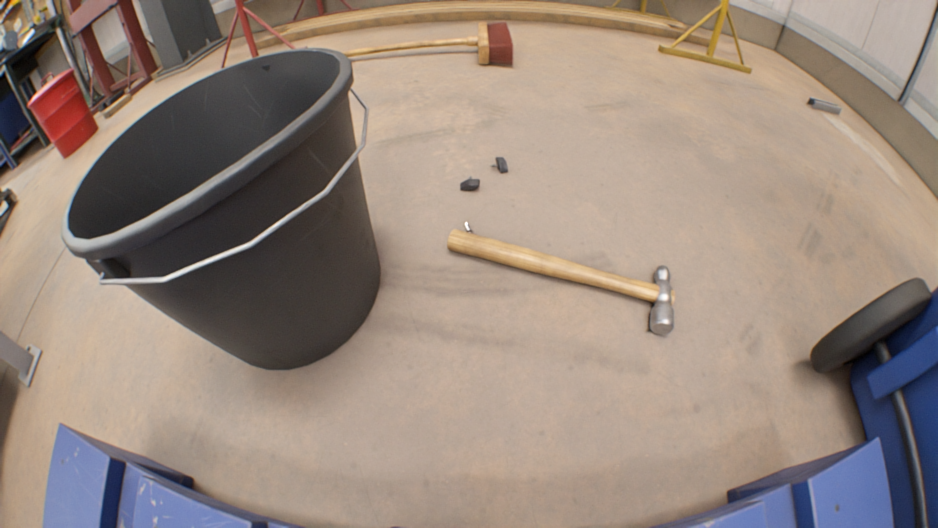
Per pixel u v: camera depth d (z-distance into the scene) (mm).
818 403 295
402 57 998
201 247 174
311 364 362
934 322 158
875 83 927
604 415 325
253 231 198
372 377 355
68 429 144
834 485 132
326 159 234
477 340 385
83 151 900
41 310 366
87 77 1508
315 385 346
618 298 418
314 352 344
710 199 545
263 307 248
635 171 589
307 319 298
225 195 161
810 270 436
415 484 284
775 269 441
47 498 89
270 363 327
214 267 191
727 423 303
